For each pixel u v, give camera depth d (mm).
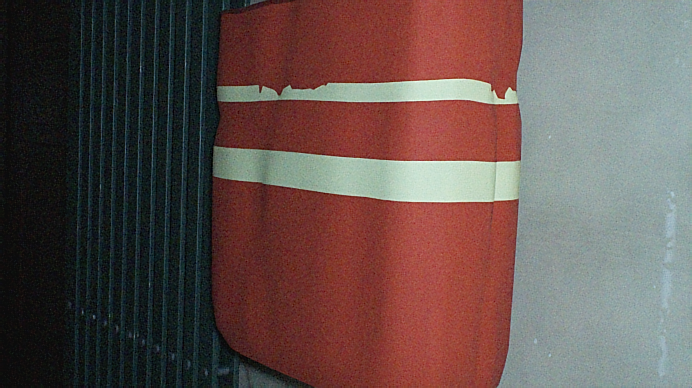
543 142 501
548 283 499
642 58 450
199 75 707
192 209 717
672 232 437
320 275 501
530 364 510
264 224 547
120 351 834
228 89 586
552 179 496
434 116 455
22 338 1870
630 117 456
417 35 450
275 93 547
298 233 517
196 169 712
